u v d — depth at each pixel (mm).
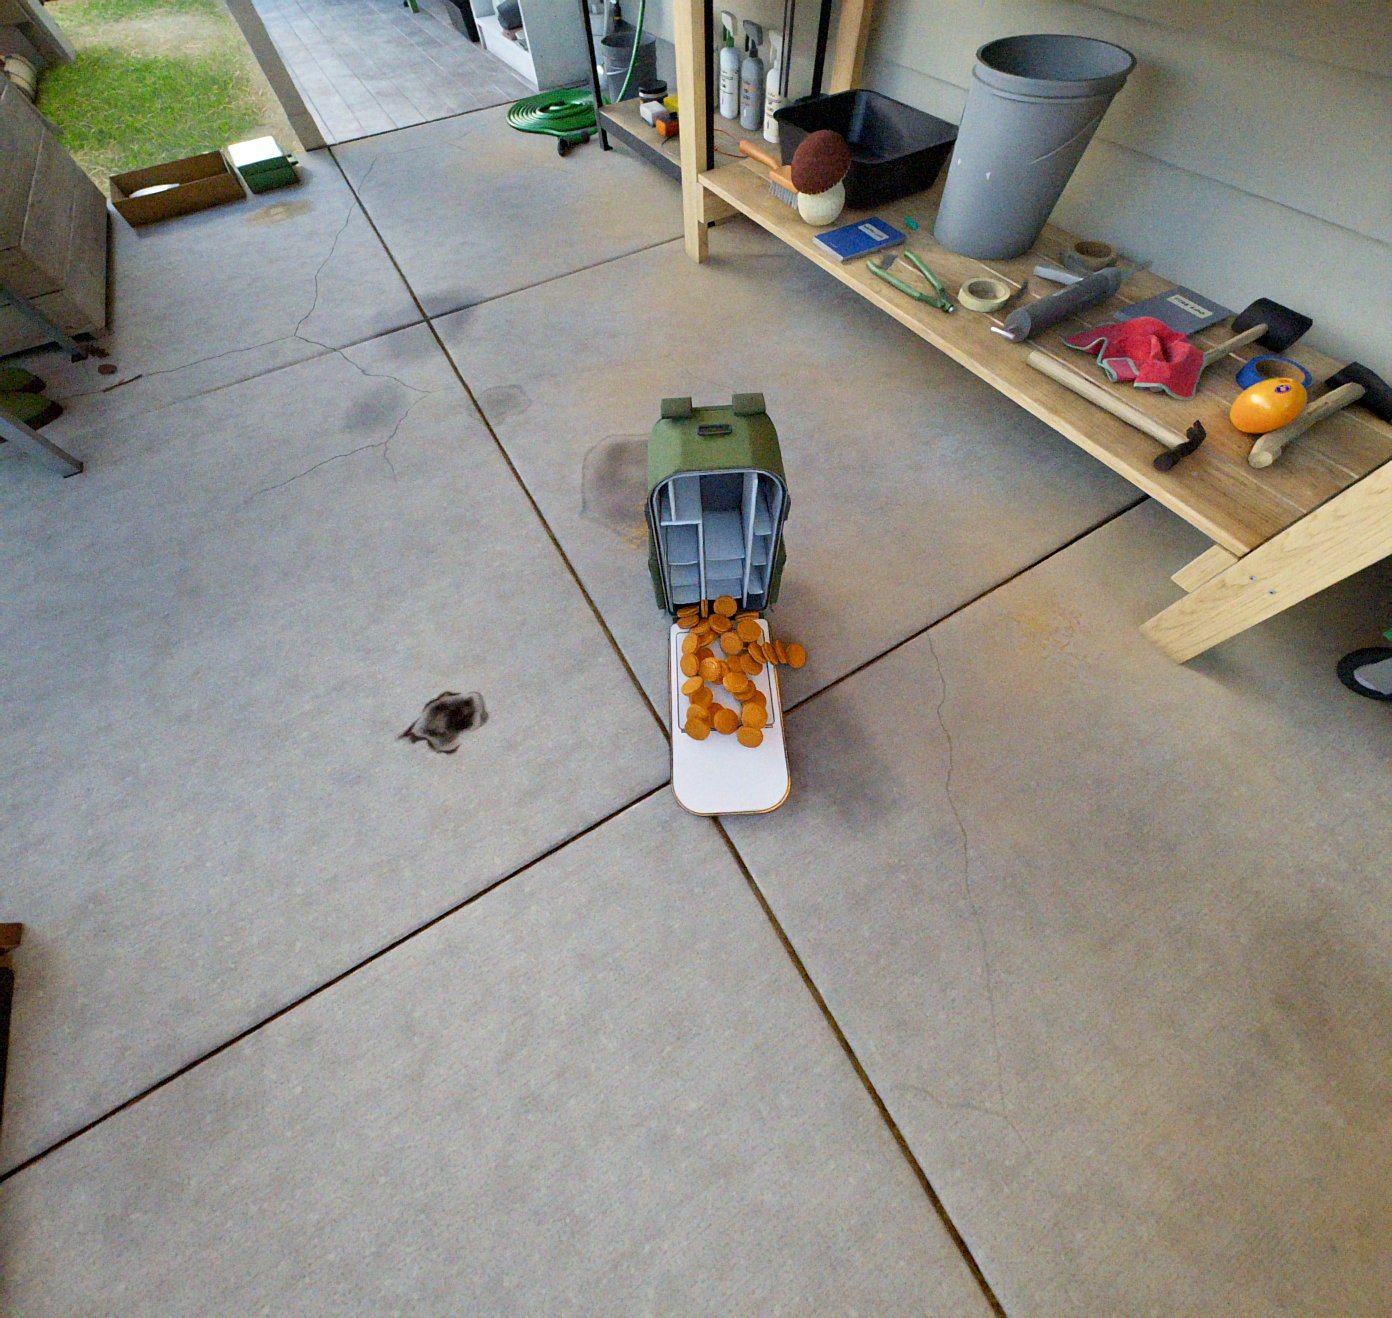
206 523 1142
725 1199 587
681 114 1352
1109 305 1034
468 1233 581
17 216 1377
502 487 1163
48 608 1042
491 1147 616
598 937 720
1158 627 888
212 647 981
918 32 1313
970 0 1193
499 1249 574
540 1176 602
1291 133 889
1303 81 857
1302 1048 633
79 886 778
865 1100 624
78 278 1502
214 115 2494
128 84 2729
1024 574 995
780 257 1620
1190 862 738
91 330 1512
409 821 807
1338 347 952
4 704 937
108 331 1546
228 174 1933
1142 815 772
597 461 1194
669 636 936
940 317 1035
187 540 1119
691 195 1480
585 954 710
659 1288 555
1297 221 931
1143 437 846
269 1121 635
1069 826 768
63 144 2340
